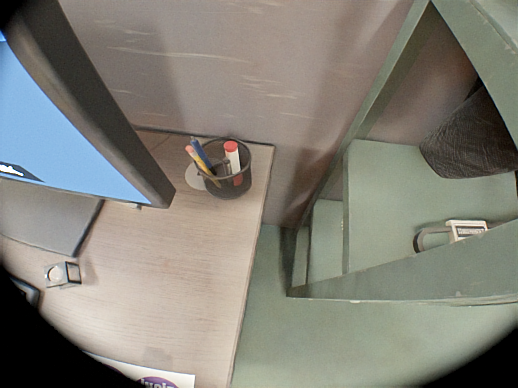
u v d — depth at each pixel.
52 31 0.119
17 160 0.243
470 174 0.339
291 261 1.063
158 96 0.459
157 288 0.353
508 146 0.274
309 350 0.863
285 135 0.525
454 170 0.362
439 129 0.381
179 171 0.475
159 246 0.391
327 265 0.648
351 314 0.950
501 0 0.171
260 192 0.462
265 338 0.879
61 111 0.155
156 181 0.279
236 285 0.367
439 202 0.412
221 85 0.419
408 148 0.477
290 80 0.395
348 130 0.465
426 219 0.392
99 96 0.169
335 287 0.366
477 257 0.125
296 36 0.328
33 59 0.116
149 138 0.515
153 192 0.279
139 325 0.320
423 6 0.234
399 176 0.437
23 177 0.292
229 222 0.425
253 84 0.410
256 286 0.992
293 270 0.940
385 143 0.480
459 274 0.134
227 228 0.418
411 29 0.257
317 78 0.386
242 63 0.375
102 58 0.388
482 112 0.297
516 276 0.097
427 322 0.939
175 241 0.398
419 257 0.178
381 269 0.234
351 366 0.832
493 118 0.283
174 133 0.563
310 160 0.604
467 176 0.346
